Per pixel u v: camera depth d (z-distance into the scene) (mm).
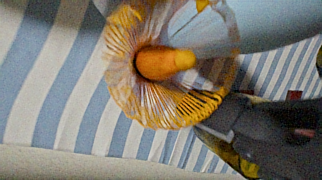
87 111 129
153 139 165
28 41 103
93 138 137
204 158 208
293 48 235
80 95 124
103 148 143
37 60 107
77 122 128
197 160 203
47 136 121
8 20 97
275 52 219
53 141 124
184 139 184
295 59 245
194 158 199
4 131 109
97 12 116
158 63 57
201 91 74
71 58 116
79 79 121
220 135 56
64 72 116
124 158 155
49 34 107
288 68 242
